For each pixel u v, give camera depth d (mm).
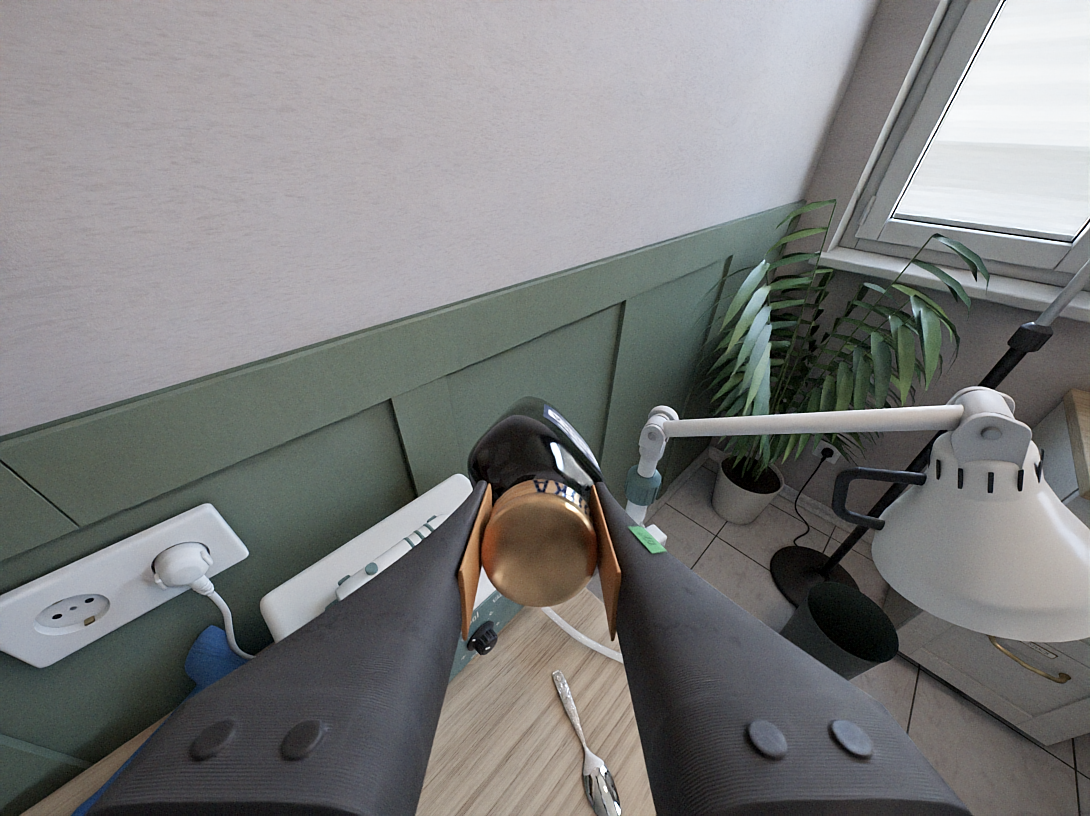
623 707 410
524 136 431
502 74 383
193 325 301
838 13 827
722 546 1490
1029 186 993
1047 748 1024
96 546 321
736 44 626
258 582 445
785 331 1249
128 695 396
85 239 245
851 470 409
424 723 58
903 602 1180
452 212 411
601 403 859
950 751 1014
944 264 1154
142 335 283
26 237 229
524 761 374
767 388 1090
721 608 70
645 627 69
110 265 257
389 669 58
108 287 261
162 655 403
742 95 706
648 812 348
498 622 437
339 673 56
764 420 430
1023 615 321
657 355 959
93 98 224
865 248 1264
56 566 308
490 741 385
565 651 452
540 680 428
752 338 902
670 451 1431
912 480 379
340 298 369
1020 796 949
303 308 351
